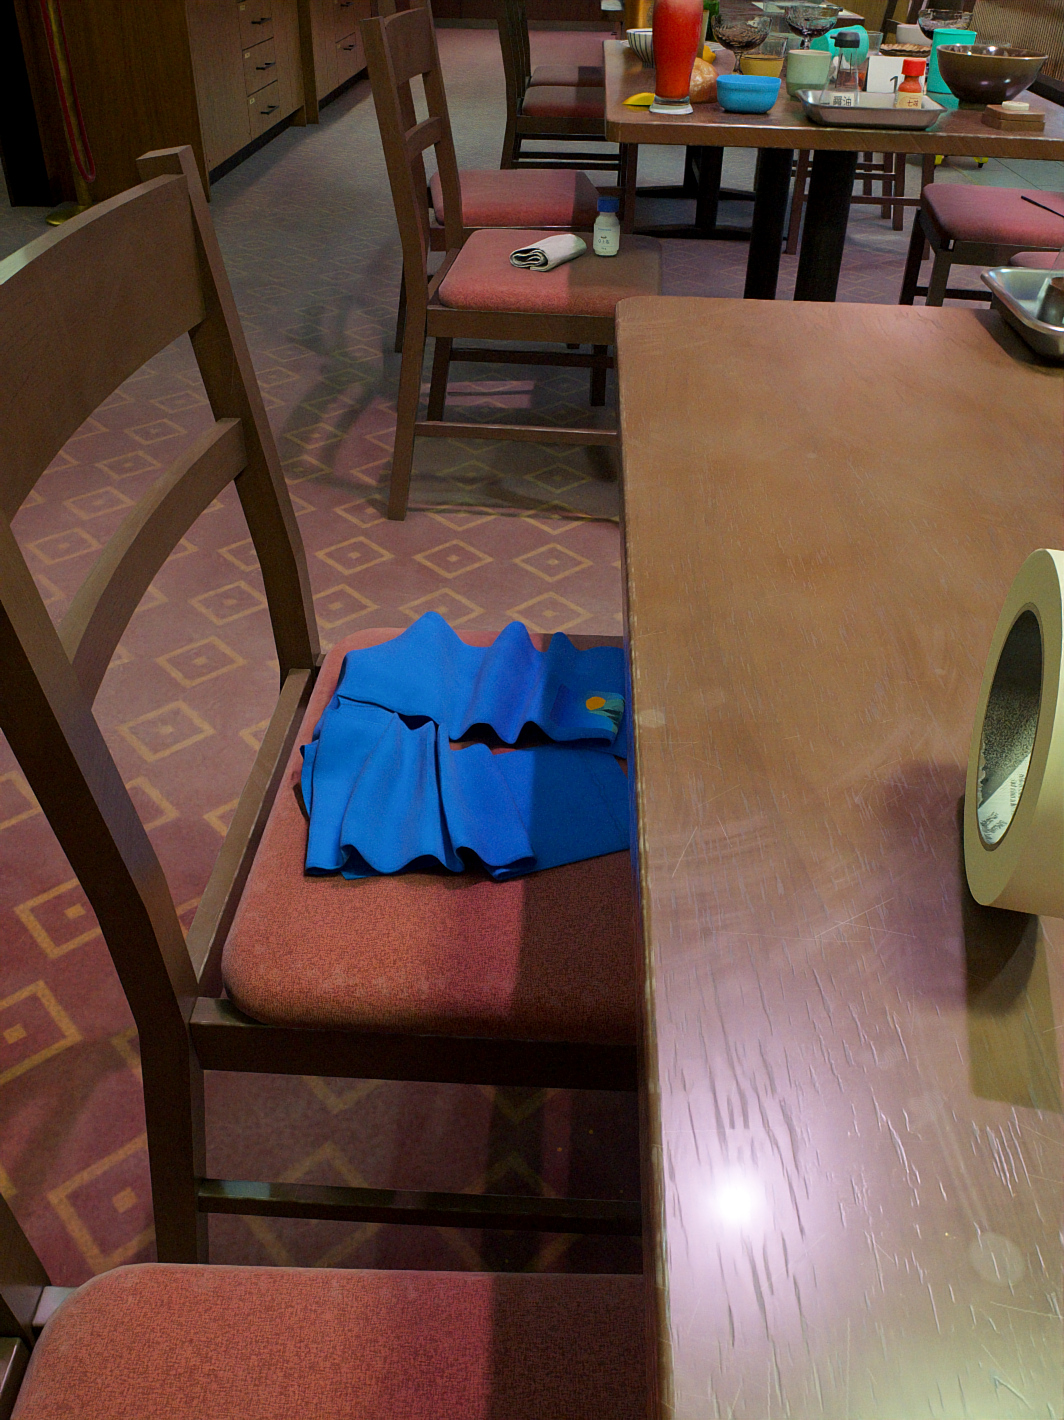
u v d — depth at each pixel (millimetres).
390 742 831
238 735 1631
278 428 2540
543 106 3613
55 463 2377
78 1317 535
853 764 442
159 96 4128
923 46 2362
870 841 407
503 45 3505
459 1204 850
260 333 3074
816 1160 304
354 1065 741
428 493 2281
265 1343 522
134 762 1577
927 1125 313
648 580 556
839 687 485
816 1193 296
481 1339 527
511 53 3517
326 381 2783
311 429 2538
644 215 4262
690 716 466
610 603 1945
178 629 1857
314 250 3781
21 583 555
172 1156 806
